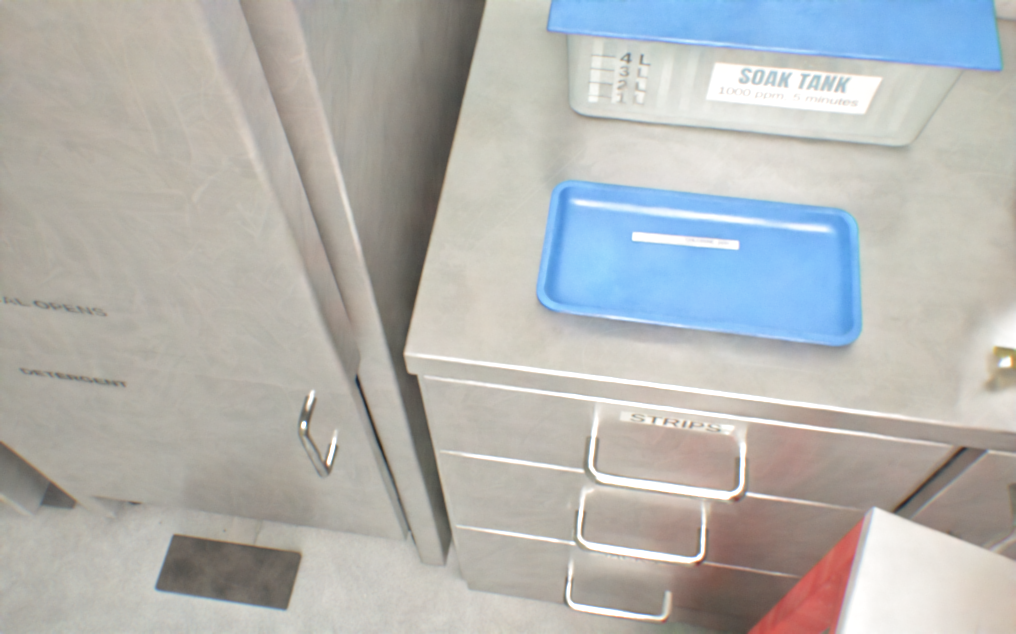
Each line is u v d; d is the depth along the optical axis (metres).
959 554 0.617
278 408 0.988
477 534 1.130
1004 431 0.688
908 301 0.744
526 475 0.927
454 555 1.556
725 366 0.720
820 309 0.738
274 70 0.563
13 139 0.574
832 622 0.635
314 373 0.815
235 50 0.499
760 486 0.855
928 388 0.706
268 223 0.612
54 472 1.332
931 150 0.820
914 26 0.730
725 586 1.153
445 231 0.791
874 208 0.791
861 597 0.605
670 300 0.746
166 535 1.588
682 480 0.873
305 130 0.607
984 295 0.745
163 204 0.612
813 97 0.779
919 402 0.700
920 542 0.622
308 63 0.554
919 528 0.627
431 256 0.778
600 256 0.769
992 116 0.837
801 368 0.717
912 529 0.626
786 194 0.800
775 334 0.710
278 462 1.141
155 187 0.595
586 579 1.229
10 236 0.683
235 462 1.167
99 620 1.521
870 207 0.791
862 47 0.720
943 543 0.621
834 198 0.797
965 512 0.830
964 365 0.715
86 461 1.262
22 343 0.859
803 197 0.798
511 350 0.732
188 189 0.591
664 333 0.736
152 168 0.577
